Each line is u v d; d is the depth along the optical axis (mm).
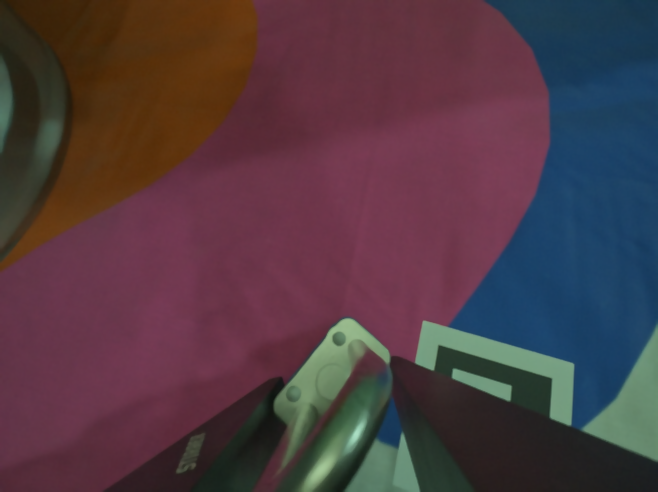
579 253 137
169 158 161
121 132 168
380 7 189
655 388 119
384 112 165
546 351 125
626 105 160
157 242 147
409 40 180
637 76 166
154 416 123
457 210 146
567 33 177
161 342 132
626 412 117
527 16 182
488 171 151
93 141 166
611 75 166
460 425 51
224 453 59
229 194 153
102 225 151
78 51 188
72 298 140
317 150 159
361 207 148
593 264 135
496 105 163
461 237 141
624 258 135
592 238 139
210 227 148
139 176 158
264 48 183
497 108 163
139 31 191
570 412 118
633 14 179
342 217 147
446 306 132
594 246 138
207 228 148
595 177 148
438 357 125
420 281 136
